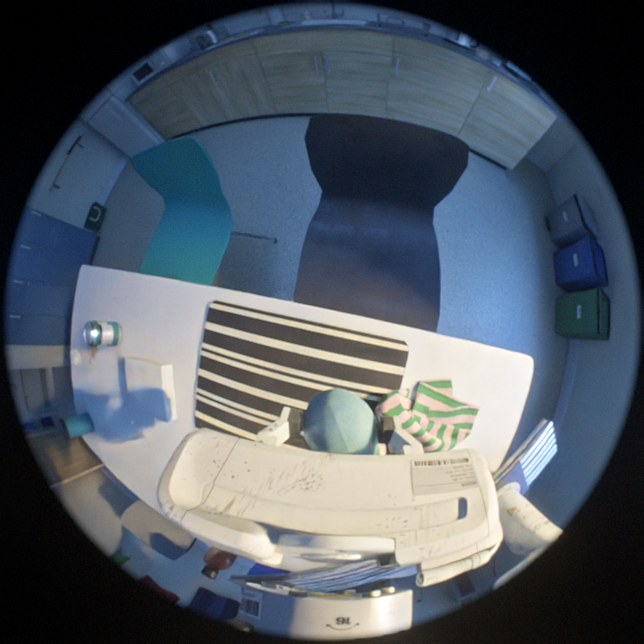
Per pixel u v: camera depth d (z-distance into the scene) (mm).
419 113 891
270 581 294
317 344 363
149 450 391
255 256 1162
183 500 65
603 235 433
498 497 256
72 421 320
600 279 491
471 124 776
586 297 617
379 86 753
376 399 350
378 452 329
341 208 653
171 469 80
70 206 886
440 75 489
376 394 351
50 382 1387
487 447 325
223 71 613
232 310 379
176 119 1018
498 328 1022
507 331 1014
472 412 330
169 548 379
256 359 371
